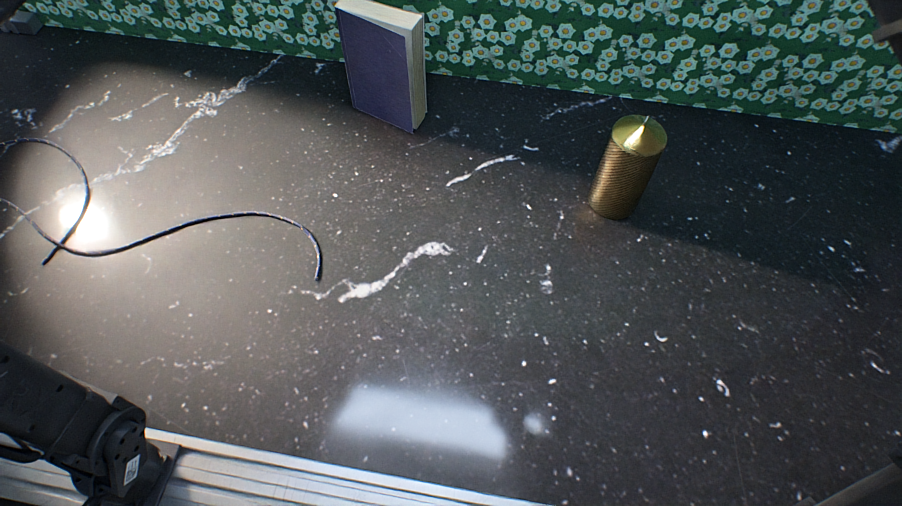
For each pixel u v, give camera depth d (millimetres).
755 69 814
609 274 735
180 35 952
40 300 714
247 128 863
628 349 683
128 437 484
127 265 740
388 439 628
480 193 801
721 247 757
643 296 719
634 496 599
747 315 706
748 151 843
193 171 820
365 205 790
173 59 941
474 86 910
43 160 830
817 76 805
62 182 810
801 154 840
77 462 451
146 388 657
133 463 502
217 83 913
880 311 709
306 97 897
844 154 841
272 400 650
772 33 762
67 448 438
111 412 478
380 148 843
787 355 679
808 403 650
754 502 596
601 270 738
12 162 828
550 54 855
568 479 607
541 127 866
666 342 688
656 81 862
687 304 714
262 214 778
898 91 802
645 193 802
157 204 790
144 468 537
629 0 759
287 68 931
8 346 363
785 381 663
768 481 606
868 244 760
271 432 632
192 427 634
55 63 936
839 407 647
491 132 860
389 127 865
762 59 798
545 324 699
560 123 870
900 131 859
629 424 637
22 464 584
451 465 614
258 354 678
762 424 637
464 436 630
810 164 830
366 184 809
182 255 748
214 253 750
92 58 943
